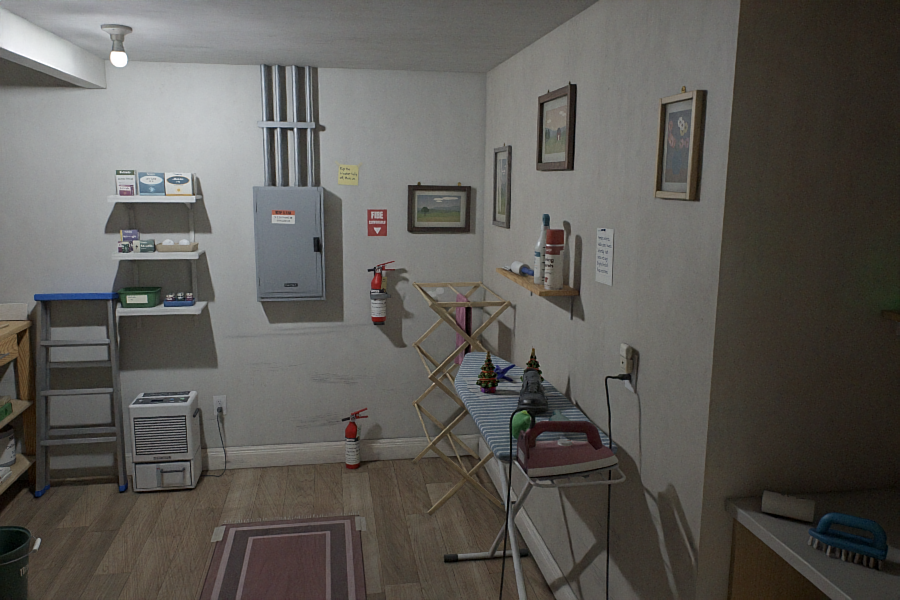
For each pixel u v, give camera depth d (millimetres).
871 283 1713
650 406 2011
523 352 3319
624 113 2146
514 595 2886
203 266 3897
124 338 3896
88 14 2600
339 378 4128
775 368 1711
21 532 2889
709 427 1710
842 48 1598
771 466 1756
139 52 3402
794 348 1710
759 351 1696
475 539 3326
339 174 3927
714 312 1668
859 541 1475
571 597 2693
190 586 2934
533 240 3120
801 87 1599
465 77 3949
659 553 1977
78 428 3819
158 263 3857
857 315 1722
